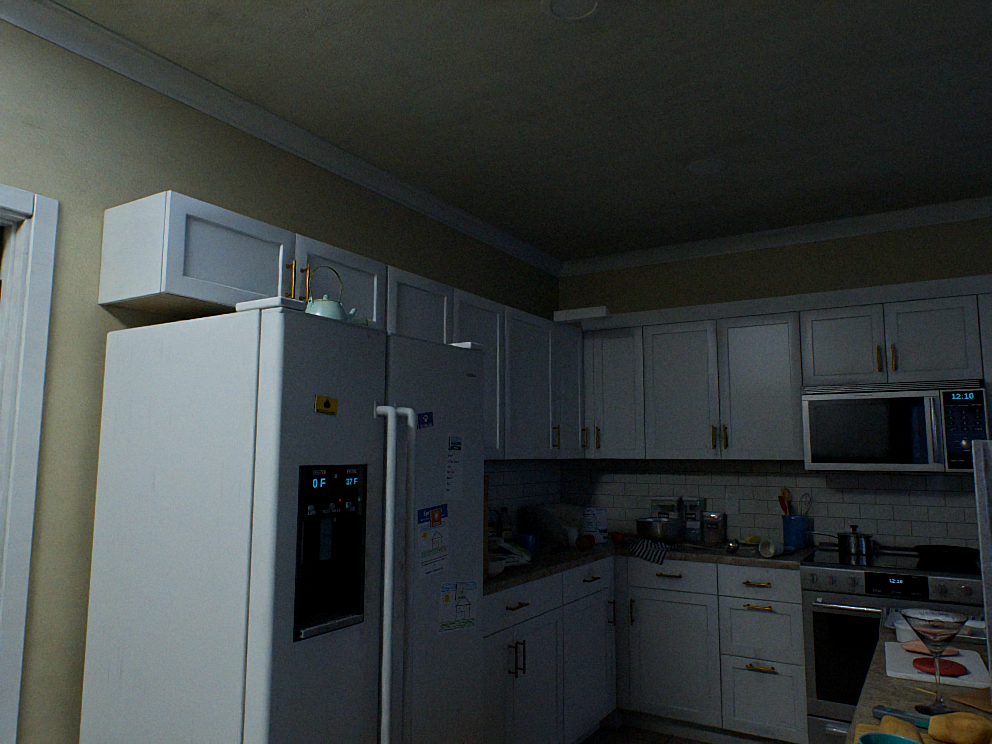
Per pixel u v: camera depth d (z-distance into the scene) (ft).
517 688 9.221
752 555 11.264
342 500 5.996
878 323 11.333
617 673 11.954
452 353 7.525
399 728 6.454
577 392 13.719
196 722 5.594
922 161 10.098
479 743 7.515
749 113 8.685
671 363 13.071
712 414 12.559
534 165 10.271
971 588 9.409
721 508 13.329
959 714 3.785
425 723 6.773
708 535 13.043
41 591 6.364
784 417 11.952
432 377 7.199
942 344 10.869
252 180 8.654
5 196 6.260
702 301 13.948
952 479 11.478
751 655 10.884
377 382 6.483
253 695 5.294
